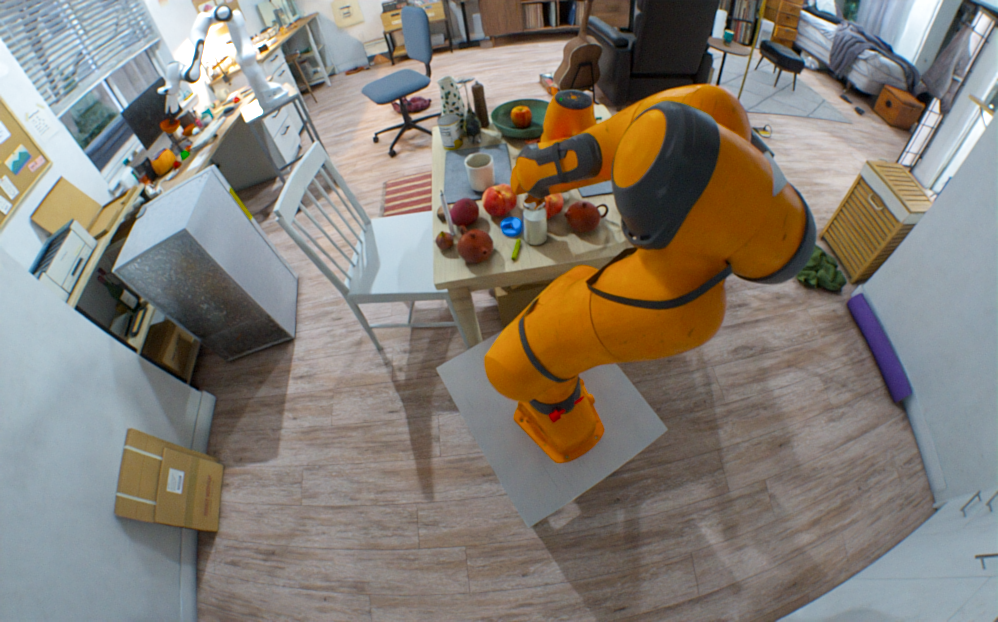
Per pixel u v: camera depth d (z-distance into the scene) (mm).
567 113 562
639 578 1040
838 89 2933
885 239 1203
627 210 262
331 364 1657
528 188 608
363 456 1405
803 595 847
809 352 1368
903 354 1127
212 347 1596
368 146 2701
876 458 1033
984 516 418
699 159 208
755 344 1439
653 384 1421
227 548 1206
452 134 1139
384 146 2659
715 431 1275
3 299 524
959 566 343
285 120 2583
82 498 718
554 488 730
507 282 978
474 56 3589
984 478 556
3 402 487
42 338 686
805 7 2918
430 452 1389
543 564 1118
